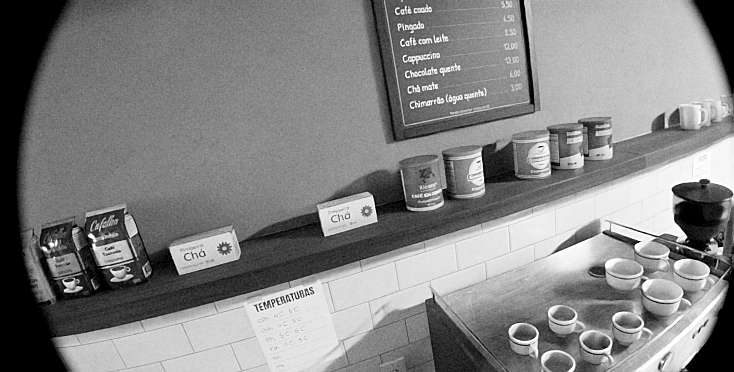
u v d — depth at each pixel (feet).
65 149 2.051
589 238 3.754
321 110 2.561
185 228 2.421
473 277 3.321
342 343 3.016
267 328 2.759
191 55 2.212
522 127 3.154
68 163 2.075
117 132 2.153
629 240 3.177
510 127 3.112
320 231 2.465
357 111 2.647
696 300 2.107
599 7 3.189
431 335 2.982
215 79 2.293
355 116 2.650
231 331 2.678
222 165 2.421
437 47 2.715
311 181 2.644
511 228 3.348
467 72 2.840
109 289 1.968
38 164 1.993
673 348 1.850
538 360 2.044
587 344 1.983
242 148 2.441
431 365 3.391
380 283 3.012
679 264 2.340
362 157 2.732
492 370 2.020
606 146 2.916
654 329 2.005
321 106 2.555
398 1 2.546
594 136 2.924
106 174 2.177
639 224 4.035
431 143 2.896
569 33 3.125
